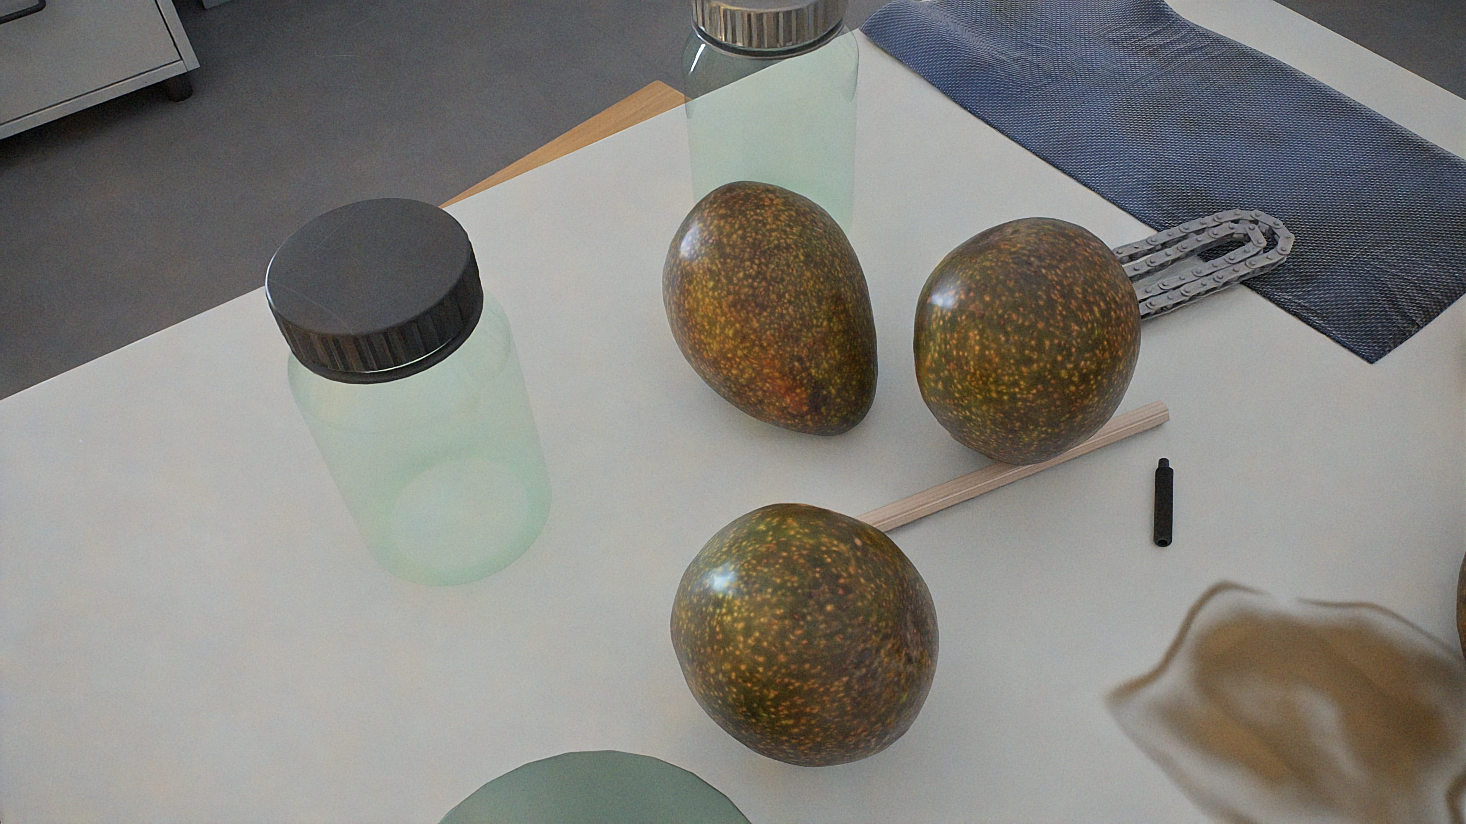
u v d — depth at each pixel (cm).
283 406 47.1
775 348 40.8
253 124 186.4
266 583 41.7
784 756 32.6
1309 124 54.9
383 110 187.1
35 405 47.7
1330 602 39.2
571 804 28.3
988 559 40.9
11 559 42.9
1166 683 37.6
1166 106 56.3
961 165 54.6
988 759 36.3
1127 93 57.1
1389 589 39.4
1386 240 49.7
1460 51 183.2
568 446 45.0
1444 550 40.2
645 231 52.7
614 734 37.4
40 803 36.9
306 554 42.4
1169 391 45.3
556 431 45.5
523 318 49.6
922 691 32.1
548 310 49.8
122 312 160.1
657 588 40.8
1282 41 59.6
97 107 191.4
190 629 40.7
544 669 39.0
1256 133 54.7
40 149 184.9
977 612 39.6
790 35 42.7
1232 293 48.5
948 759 36.4
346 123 185.3
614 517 42.8
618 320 49.2
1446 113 55.3
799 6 41.9
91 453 46.0
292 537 42.9
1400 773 35.3
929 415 45.1
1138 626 39.0
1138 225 51.4
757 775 36.3
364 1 208.3
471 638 39.9
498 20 202.2
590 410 46.1
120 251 168.3
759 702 31.2
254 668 39.6
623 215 53.5
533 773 29.1
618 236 52.6
